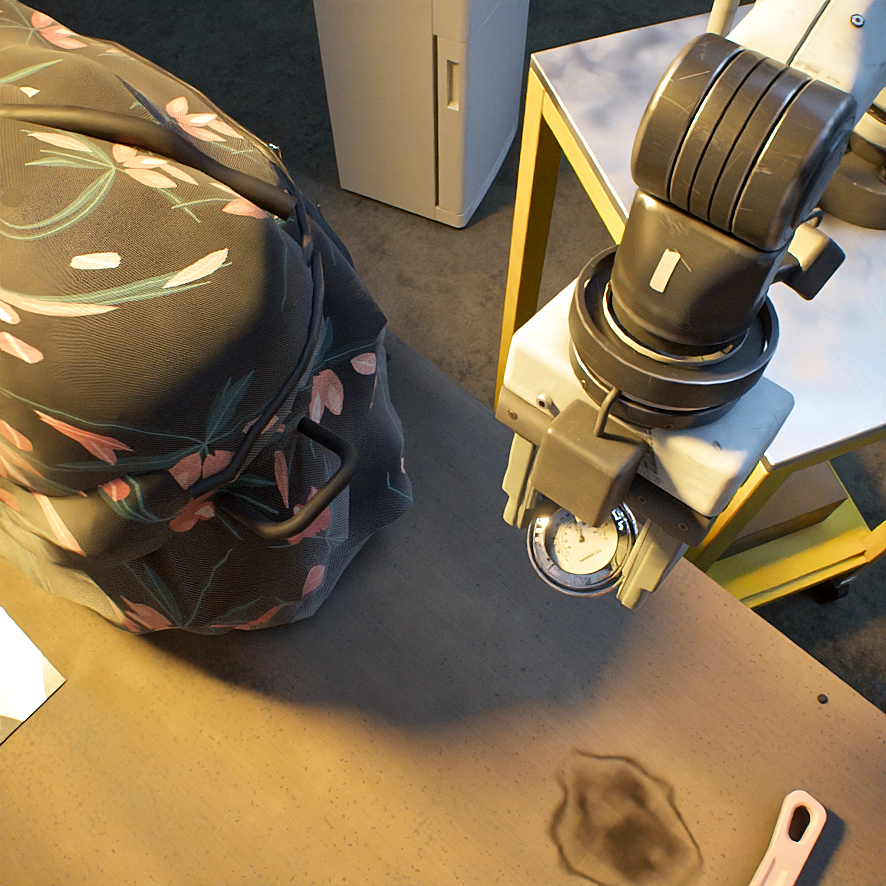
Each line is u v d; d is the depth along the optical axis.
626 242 0.275
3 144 0.437
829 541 1.420
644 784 0.575
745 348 0.293
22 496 0.443
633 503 0.336
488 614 0.623
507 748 0.584
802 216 0.238
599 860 0.555
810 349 0.739
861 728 0.592
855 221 0.793
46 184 0.425
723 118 0.226
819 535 1.424
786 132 0.220
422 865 0.553
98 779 0.572
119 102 0.457
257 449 0.458
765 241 0.238
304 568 0.542
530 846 0.559
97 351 0.396
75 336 0.395
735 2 0.643
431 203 1.909
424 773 0.577
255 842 0.557
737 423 0.304
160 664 0.605
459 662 0.608
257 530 0.455
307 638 0.614
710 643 0.616
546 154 0.978
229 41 2.218
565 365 0.314
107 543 0.435
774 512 1.332
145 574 0.496
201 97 0.534
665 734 0.589
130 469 0.418
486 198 2.001
